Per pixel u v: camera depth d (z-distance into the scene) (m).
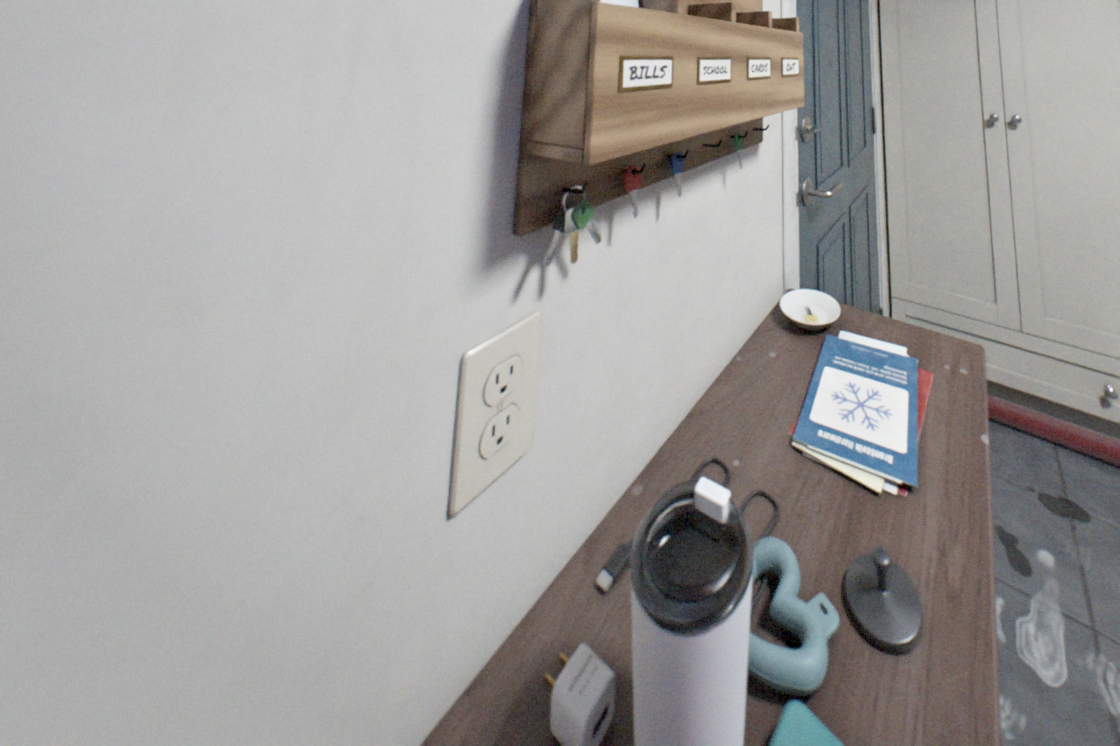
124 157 0.211
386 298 0.299
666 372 0.549
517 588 0.366
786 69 0.709
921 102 1.800
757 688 0.318
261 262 0.248
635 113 0.392
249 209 0.245
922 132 1.784
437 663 0.312
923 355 0.677
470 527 0.337
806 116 1.052
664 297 0.554
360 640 0.276
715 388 0.606
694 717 0.248
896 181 1.804
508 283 0.375
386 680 0.286
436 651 0.312
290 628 0.250
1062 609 0.978
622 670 0.327
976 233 1.648
